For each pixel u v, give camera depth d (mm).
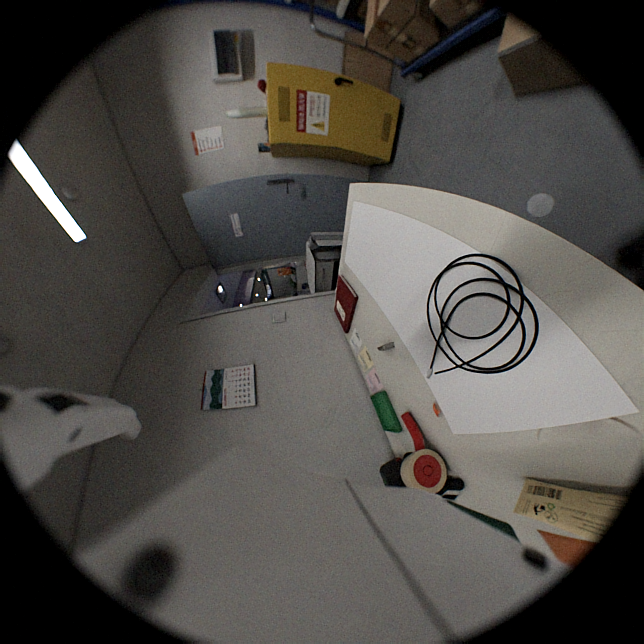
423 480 149
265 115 438
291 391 571
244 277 5093
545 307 55
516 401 79
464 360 168
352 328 664
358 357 646
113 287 415
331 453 404
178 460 264
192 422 394
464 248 141
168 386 466
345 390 589
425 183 630
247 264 1438
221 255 1209
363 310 524
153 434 290
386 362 419
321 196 1083
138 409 329
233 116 371
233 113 352
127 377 406
